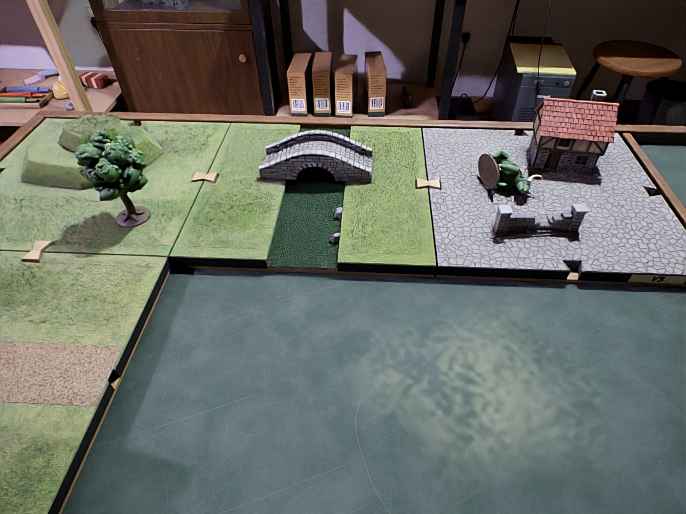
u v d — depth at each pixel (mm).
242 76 1928
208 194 598
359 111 2071
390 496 358
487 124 721
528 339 462
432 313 485
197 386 425
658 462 376
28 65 2338
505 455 380
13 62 2331
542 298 499
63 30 2207
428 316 482
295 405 412
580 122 592
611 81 2242
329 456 380
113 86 2169
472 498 357
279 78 2318
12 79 2224
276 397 417
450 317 481
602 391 421
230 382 428
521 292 506
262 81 1724
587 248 526
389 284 514
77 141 610
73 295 477
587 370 437
